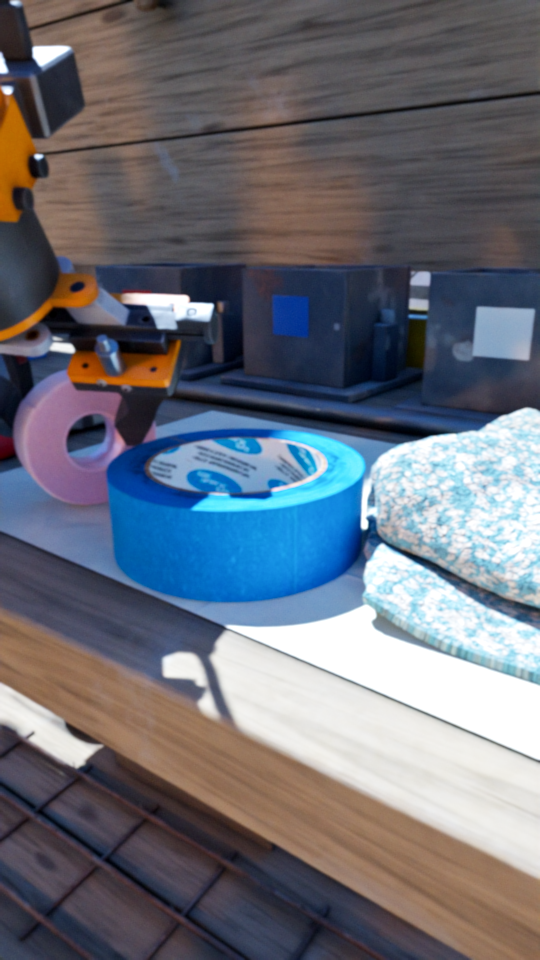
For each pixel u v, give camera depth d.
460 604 0.241
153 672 0.217
